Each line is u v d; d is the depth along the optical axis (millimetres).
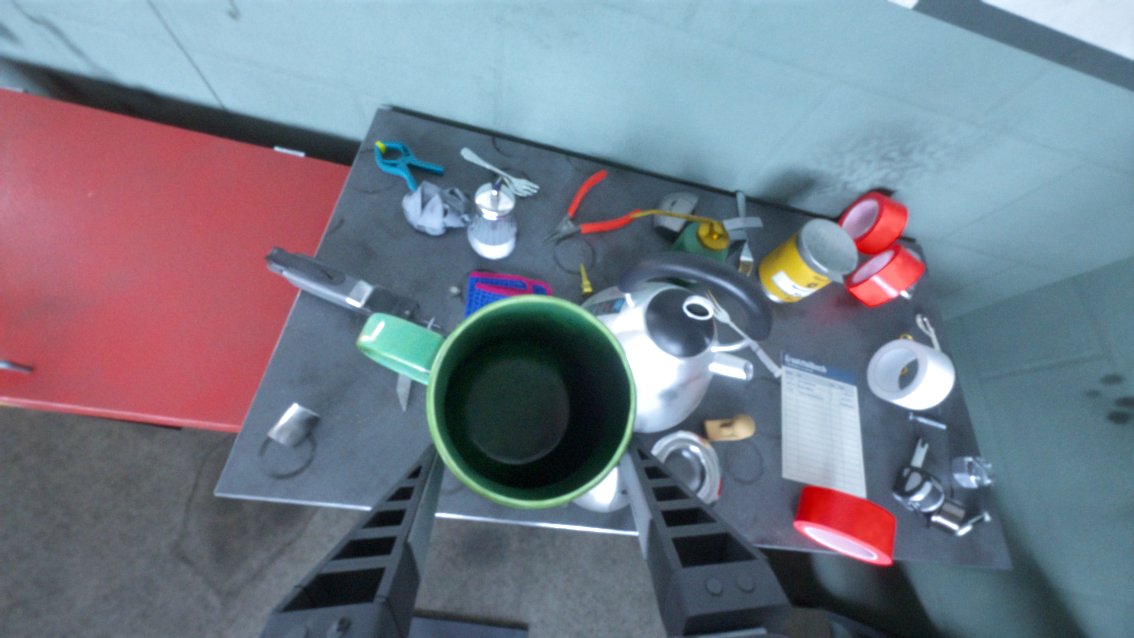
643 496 141
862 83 589
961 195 766
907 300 775
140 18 610
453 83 657
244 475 459
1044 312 999
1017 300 1057
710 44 561
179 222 633
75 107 663
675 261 374
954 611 1070
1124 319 867
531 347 243
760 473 600
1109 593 820
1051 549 913
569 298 637
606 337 177
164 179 652
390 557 118
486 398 236
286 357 514
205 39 631
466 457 216
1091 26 495
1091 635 833
